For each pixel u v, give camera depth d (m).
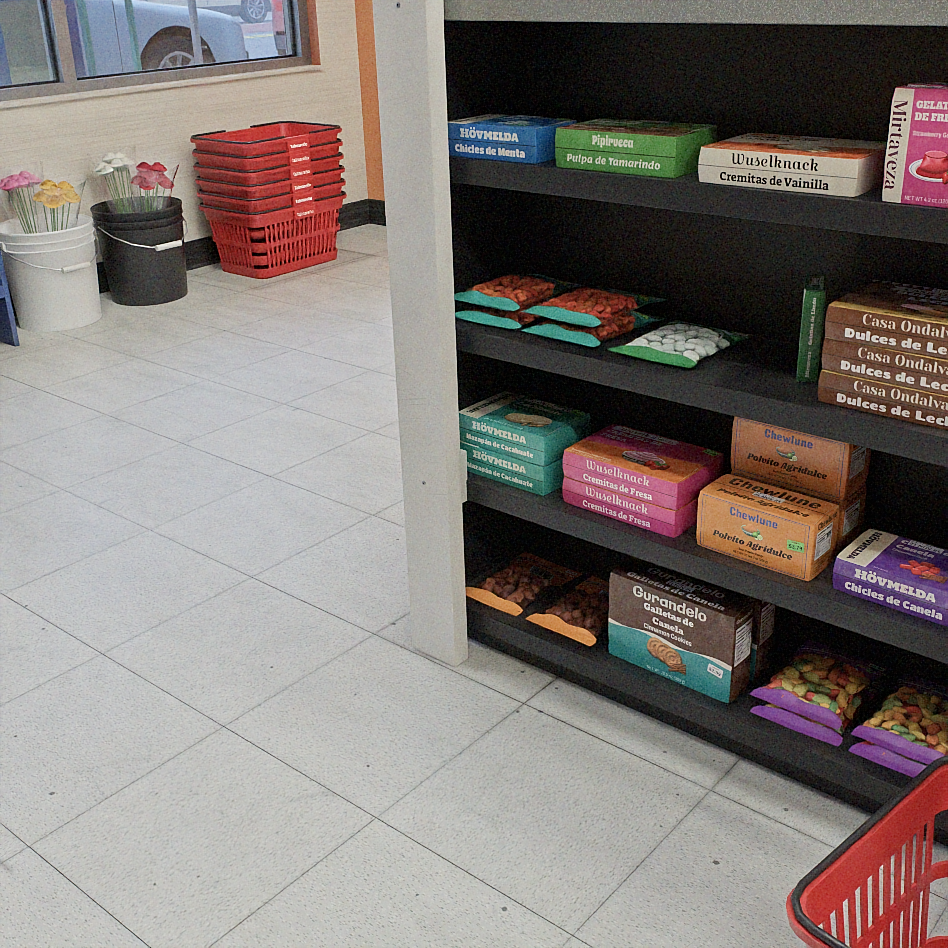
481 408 1.680
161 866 1.374
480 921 1.281
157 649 1.811
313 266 4.050
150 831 1.430
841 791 1.439
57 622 1.895
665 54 1.462
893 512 1.470
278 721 1.629
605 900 1.304
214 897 1.326
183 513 2.257
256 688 1.705
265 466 2.455
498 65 1.586
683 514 1.485
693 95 1.456
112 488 2.376
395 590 1.957
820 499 1.414
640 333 1.535
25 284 3.352
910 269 1.350
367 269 3.987
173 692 1.702
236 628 1.861
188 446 2.570
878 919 1.105
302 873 1.356
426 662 1.754
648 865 1.351
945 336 1.168
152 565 2.065
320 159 3.914
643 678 1.578
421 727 1.607
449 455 1.599
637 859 1.361
